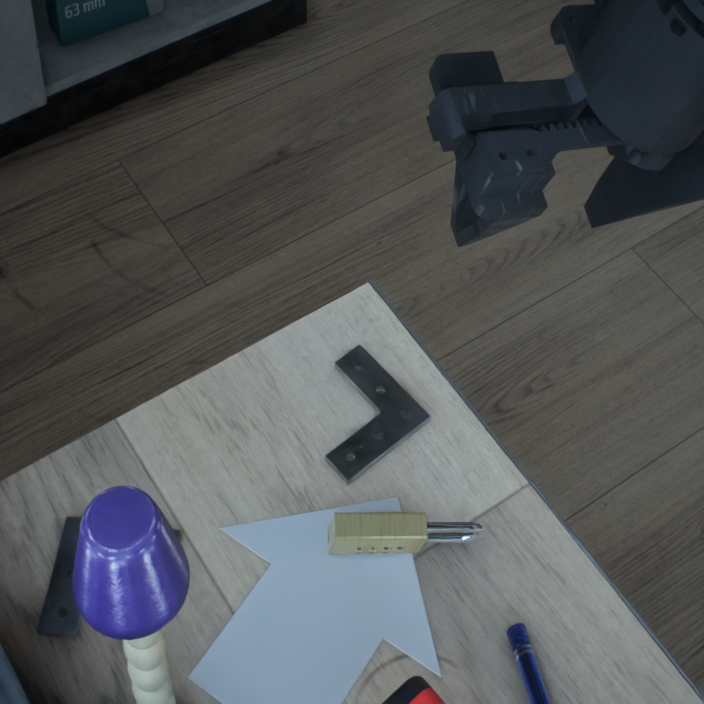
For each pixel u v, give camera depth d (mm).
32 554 694
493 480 729
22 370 1611
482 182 489
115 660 661
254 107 1897
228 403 755
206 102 1901
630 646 672
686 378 1631
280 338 784
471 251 1745
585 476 1542
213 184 1804
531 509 719
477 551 703
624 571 1469
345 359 771
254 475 727
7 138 1811
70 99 1836
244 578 690
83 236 1742
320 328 789
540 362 1639
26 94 1723
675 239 1768
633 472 1547
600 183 600
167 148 1843
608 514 1512
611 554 1482
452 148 482
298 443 740
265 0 1894
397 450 739
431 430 748
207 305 1678
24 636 667
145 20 1843
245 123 1877
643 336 1668
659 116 484
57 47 1805
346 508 715
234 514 712
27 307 1669
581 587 692
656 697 656
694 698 656
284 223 1765
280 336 785
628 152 518
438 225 1771
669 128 489
